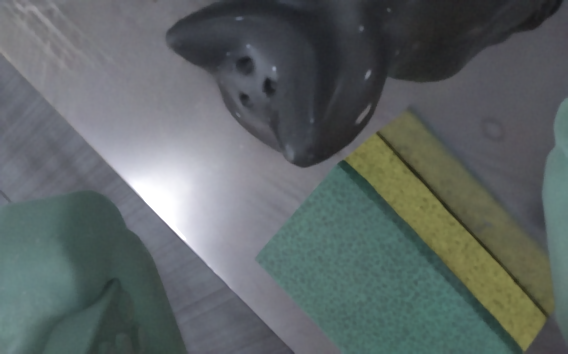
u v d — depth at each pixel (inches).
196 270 64.63
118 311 3.98
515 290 11.67
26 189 72.81
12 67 66.82
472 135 11.20
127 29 13.96
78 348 3.66
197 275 64.81
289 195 13.52
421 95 11.38
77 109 15.54
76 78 15.19
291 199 13.53
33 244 3.91
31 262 3.88
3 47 16.00
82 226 3.98
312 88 6.83
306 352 14.86
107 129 15.31
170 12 13.28
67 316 3.88
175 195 15.04
